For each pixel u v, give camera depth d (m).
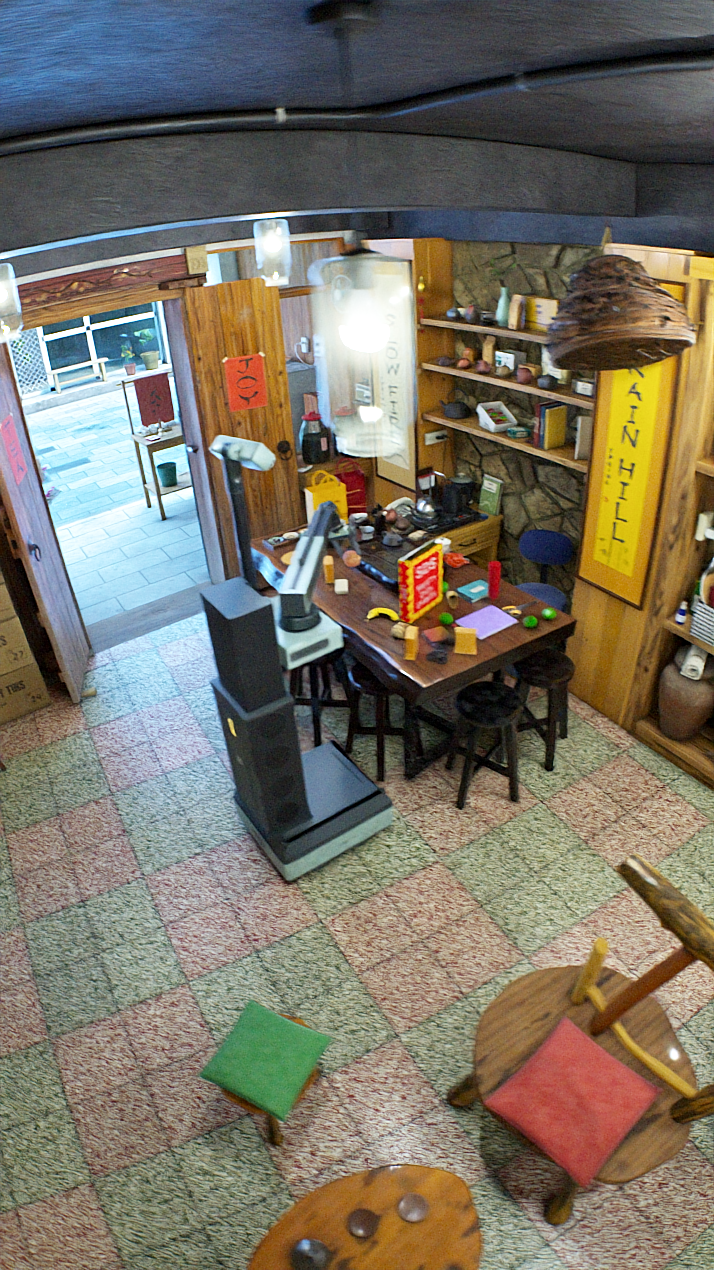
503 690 2.924
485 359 3.514
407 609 2.969
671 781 3.038
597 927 2.449
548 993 1.808
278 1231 1.333
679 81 0.920
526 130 1.670
